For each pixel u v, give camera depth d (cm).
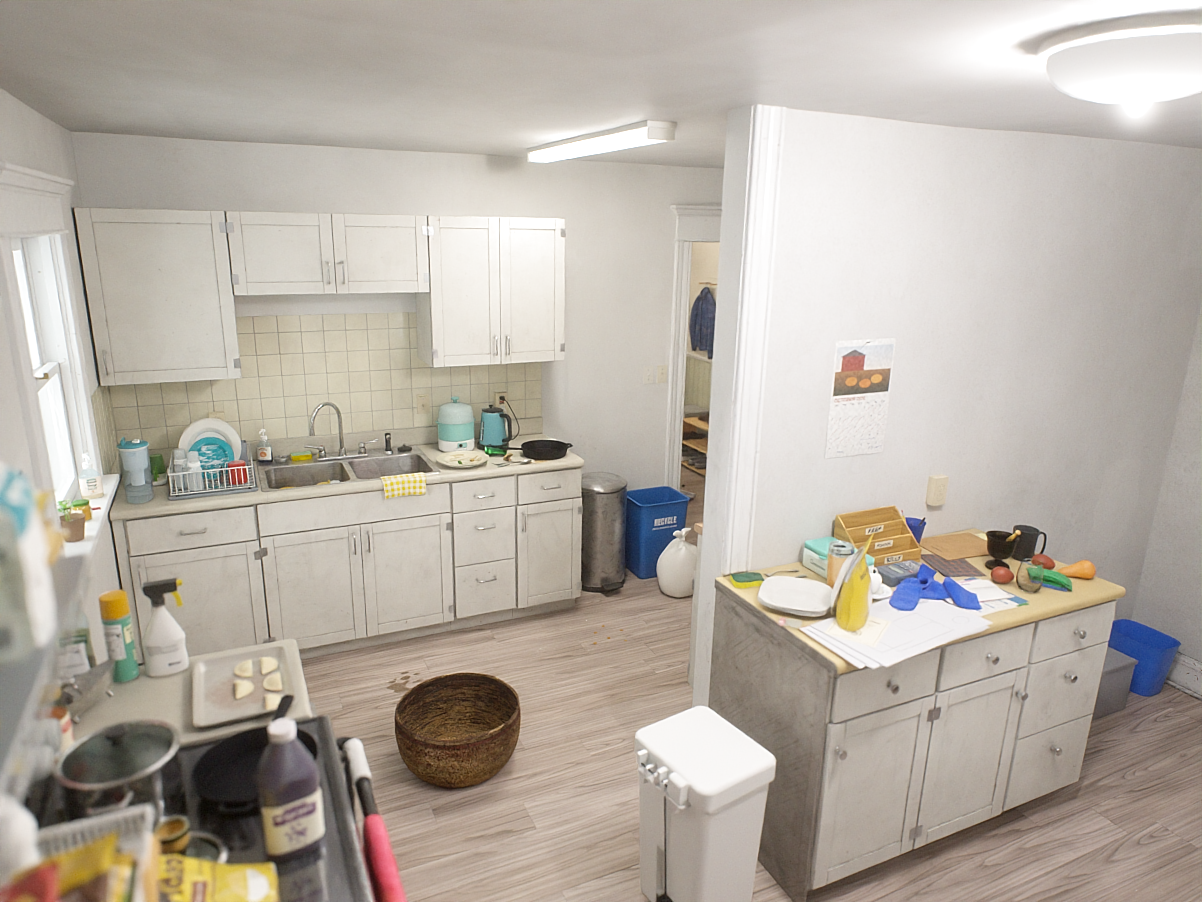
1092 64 143.5
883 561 290.0
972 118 256.1
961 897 261.5
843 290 273.9
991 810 281.6
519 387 465.8
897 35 147.0
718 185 487.2
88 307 344.8
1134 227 329.2
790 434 280.3
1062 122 261.4
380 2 135.9
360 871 151.0
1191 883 268.8
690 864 234.2
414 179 412.3
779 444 279.4
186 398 393.3
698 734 247.7
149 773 154.5
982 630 245.7
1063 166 303.1
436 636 421.7
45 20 152.7
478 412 459.1
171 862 138.8
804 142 252.4
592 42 160.5
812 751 241.2
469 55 175.8
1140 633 391.8
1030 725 278.1
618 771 319.3
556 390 476.6
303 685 212.3
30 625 85.3
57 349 293.2
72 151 346.8
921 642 236.1
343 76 203.9
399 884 156.2
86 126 325.8
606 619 443.4
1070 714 287.2
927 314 293.1
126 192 361.7
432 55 176.8
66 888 91.6
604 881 265.3
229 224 351.5
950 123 268.1
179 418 394.3
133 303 344.4
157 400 388.2
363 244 377.6
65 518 257.4
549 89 220.0
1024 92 206.6
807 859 248.8
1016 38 151.0
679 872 239.9
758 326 260.7
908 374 296.8
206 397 397.0
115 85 224.9
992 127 276.6
